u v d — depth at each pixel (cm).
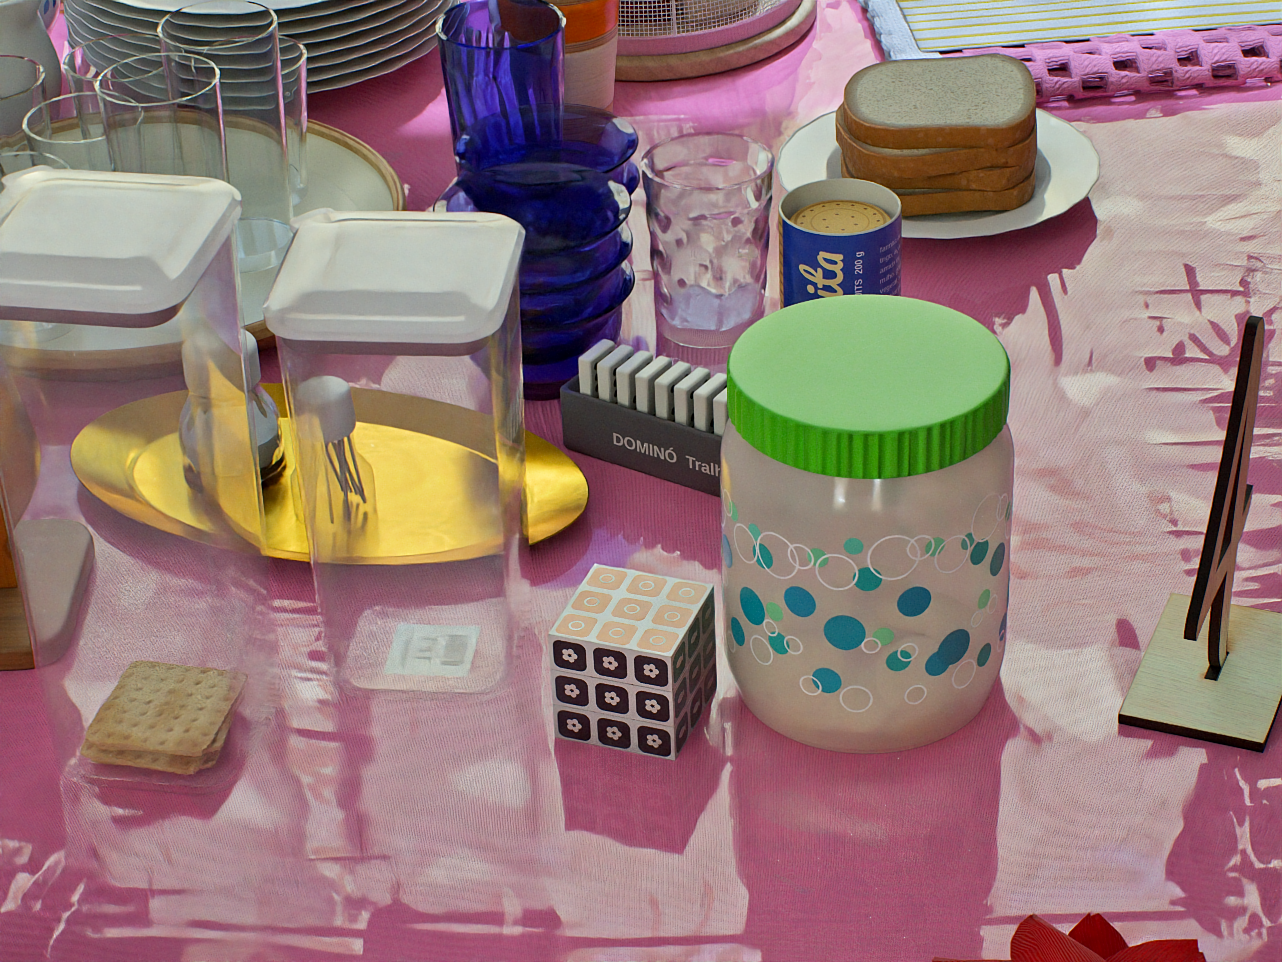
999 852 123.6
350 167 176.3
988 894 121.3
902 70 174.5
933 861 123.2
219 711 130.9
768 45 190.9
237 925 121.6
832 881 122.4
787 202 147.2
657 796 127.6
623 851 124.6
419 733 132.1
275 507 147.7
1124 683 133.2
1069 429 151.7
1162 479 147.3
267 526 146.3
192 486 149.7
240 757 131.1
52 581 141.1
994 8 192.2
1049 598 139.0
